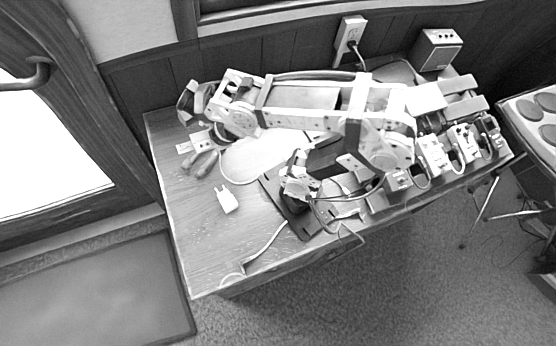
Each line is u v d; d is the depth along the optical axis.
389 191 0.755
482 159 0.875
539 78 1.590
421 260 1.565
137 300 1.321
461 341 1.383
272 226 0.744
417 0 0.864
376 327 1.392
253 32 0.756
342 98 0.455
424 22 0.982
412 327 1.403
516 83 1.696
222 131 0.526
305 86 0.457
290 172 0.602
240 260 0.700
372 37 0.961
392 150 0.426
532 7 1.172
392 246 1.583
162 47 0.684
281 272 1.267
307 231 0.733
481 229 1.685
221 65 0.815
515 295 1.522
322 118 0.415
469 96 1.040
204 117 0.509
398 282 1.501
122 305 1.299
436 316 1.435
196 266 0.683
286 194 0.695
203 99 0.498
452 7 0.947
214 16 0.681
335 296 1.439
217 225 0.730
